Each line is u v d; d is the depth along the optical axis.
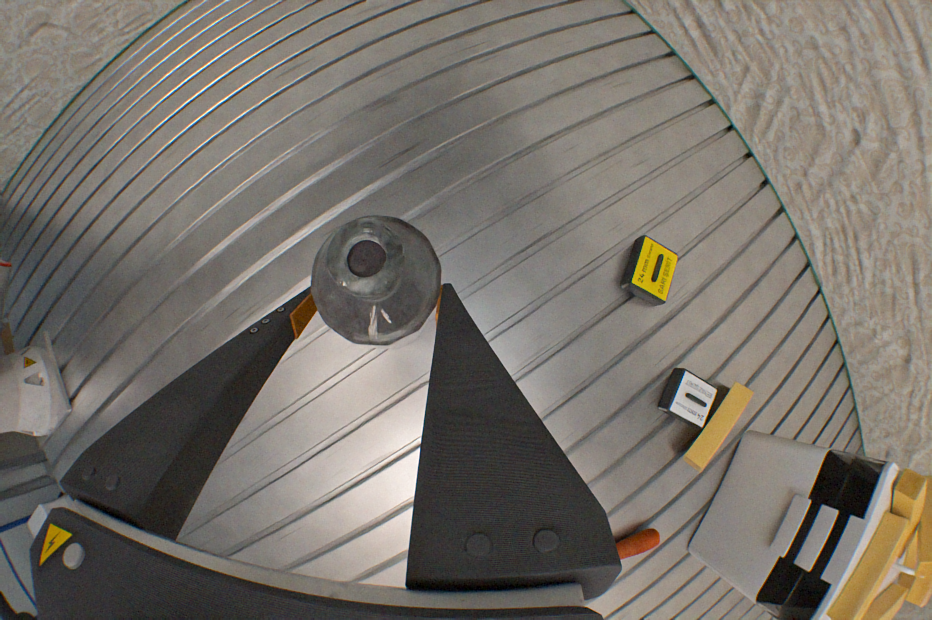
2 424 0.204
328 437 0.368
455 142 0.416
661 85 0.442
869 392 0.400
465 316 0.132
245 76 0.387
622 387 0.399
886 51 0.156
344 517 0.361
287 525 0.354
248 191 0.377
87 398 0.331
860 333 0.390
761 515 0.308
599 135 0.422
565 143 0.416
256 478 0.354
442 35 0.415
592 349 0.399
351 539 0.361
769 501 0.308
